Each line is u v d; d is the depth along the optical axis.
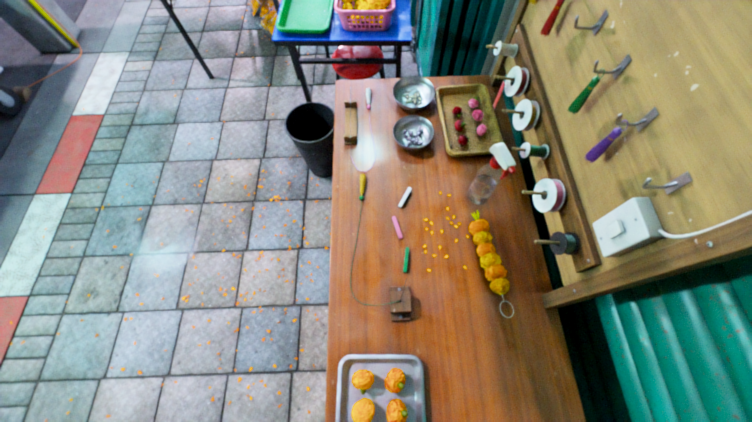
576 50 0.701
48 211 1.846
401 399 0.775
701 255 0.432
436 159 1.060
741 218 0.382
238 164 1.965
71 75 2.294
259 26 2.490
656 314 0.703
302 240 1.760
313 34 1.336
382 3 1.320
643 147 0.534
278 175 1.928
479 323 0.846
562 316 1.072
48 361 1.520
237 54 2.364
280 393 1.449
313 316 1.588
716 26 0.413
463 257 0.921
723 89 0.408
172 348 1.537
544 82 0.839
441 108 1.111
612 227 0.566
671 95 0.480
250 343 1.540
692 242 0.443
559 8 0.711
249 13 2.556
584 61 0.676
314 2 1.419
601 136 0.633
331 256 0.927
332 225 0.967
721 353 0.570
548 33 0.764
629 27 0.554
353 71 1.699
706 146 0.431
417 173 1.039
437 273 0.902
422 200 0.998
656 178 0.511
